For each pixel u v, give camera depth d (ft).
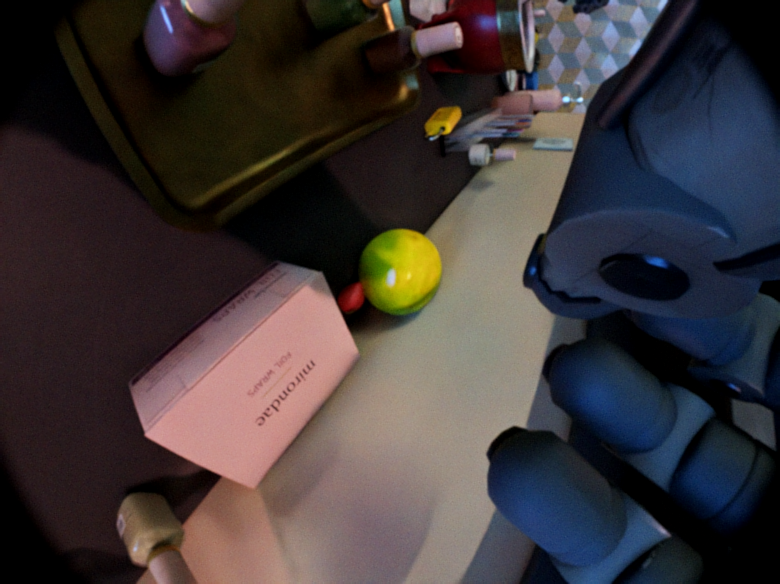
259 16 0.346
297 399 0.483
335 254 0.692
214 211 0.370
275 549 0.401
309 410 0.518
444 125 0.858
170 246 0.367
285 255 0.563
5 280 0.173
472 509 0.402
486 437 0.493
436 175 1.068
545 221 0.994
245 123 0.403
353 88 0.577
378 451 0.523
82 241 0.257
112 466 0.313
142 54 0.237
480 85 1.274
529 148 1.704
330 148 0.514
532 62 0.716
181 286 0.395
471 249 0.967
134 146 0.268
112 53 0.204
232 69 0.351
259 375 0.399
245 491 0.499
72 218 0.240
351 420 0.589
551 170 1.352
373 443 0.538
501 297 0.760
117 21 0.187
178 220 0.321
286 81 0.437
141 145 0.282
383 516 0.426
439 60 0.796
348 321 0.804
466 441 0.498
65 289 0.247
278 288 0.451
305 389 0.496
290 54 0.423
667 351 0.338
